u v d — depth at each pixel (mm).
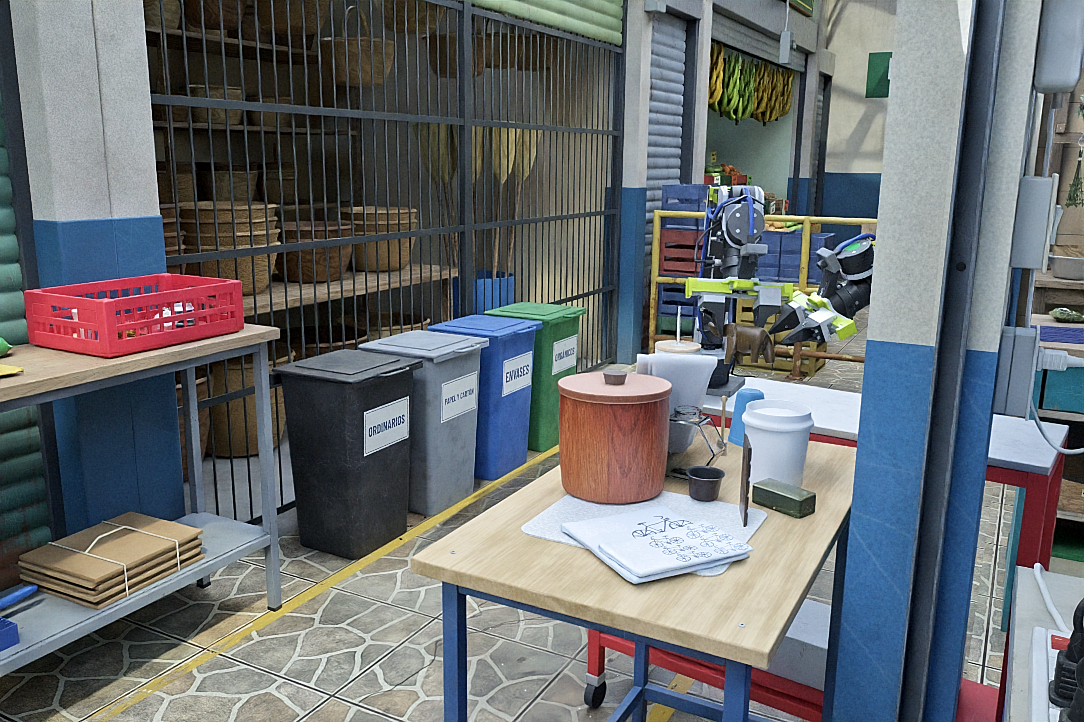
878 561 1195
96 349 2118
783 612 1066
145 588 2278
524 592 1121
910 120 1079
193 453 2717
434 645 2501
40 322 2205
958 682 1306
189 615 2648
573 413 1378
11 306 2369
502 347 3653
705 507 1379
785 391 2028
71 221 2365
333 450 2944
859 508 1194
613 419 1348
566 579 1144
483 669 2386
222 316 2485
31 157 2337
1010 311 4290
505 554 1214
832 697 1743
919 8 1052
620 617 1061
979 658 2467
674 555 1172
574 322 4217
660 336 6013
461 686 1251
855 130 10577
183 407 2697
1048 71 1084
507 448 3822
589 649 2193
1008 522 3406
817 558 1213
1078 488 2476
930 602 1169
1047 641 757
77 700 2231
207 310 2343
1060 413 2434
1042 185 1077
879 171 10536
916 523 1119
